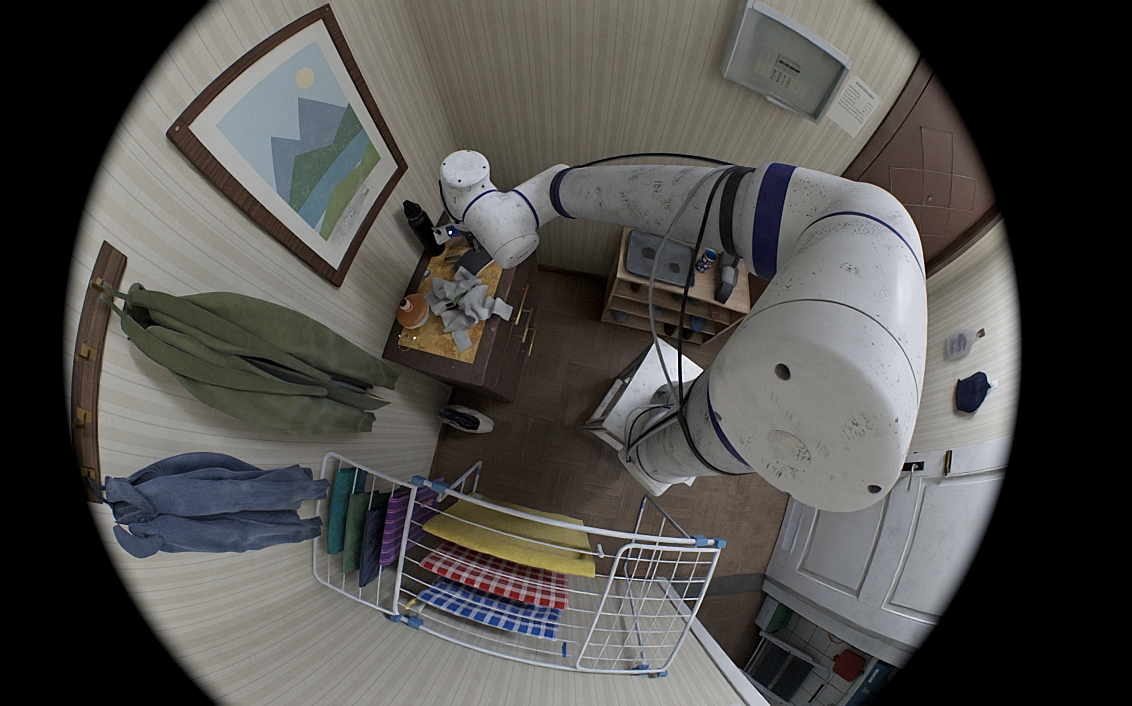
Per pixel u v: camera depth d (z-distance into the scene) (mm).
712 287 1184
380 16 324
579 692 425
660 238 1247
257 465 423
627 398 894
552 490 1502
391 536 658
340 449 754
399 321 876
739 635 1045
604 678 491
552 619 645
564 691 429
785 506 1322
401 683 327
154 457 137
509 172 1125
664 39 427
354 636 426
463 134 942
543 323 1776
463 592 698
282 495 374
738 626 1078
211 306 220
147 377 142
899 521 387
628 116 733
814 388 76
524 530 833
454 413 1371
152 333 119
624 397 895
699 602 552
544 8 411
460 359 902
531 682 459
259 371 322
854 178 473
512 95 742
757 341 102
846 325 70
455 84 707
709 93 541
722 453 213
